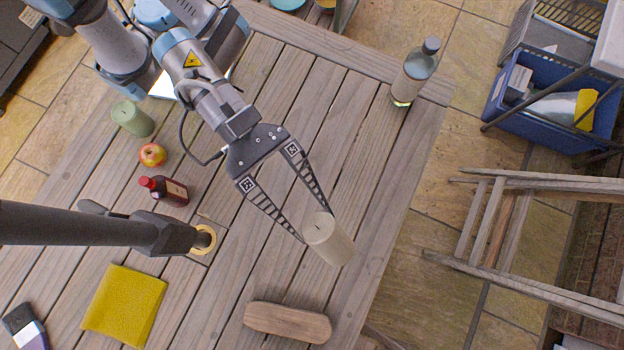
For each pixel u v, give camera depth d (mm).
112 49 507
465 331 1355
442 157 1530
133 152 765
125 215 508
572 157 1528
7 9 1387
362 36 1683
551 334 1378
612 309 857
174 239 506
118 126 780
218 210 732
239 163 435
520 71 1489
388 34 1685
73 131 1567
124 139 773
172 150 766
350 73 810
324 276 699
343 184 746
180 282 697
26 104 1601
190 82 370
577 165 1486
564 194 1153
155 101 795
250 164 440
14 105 1600
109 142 772
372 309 1376
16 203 253
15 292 695
